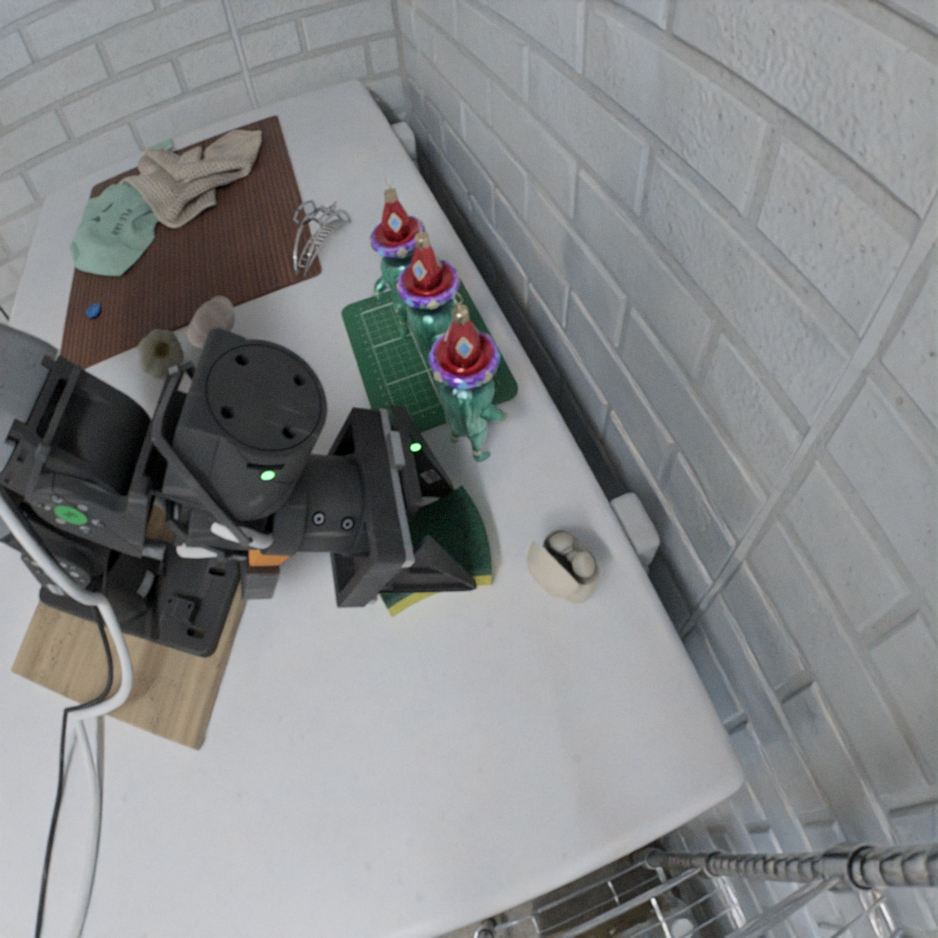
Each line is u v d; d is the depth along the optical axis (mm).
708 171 357
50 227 773
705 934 868
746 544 467
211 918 317
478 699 393
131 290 650
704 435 479
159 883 327
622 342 583
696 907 880
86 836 341
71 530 275
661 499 603
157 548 299
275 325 597
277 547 320
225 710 393
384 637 419
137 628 405
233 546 312
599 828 342
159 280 654
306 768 371
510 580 437
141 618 409
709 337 433
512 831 345
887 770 340
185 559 434
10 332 235
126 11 736
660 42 352
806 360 331
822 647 392
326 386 547
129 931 308
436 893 326
